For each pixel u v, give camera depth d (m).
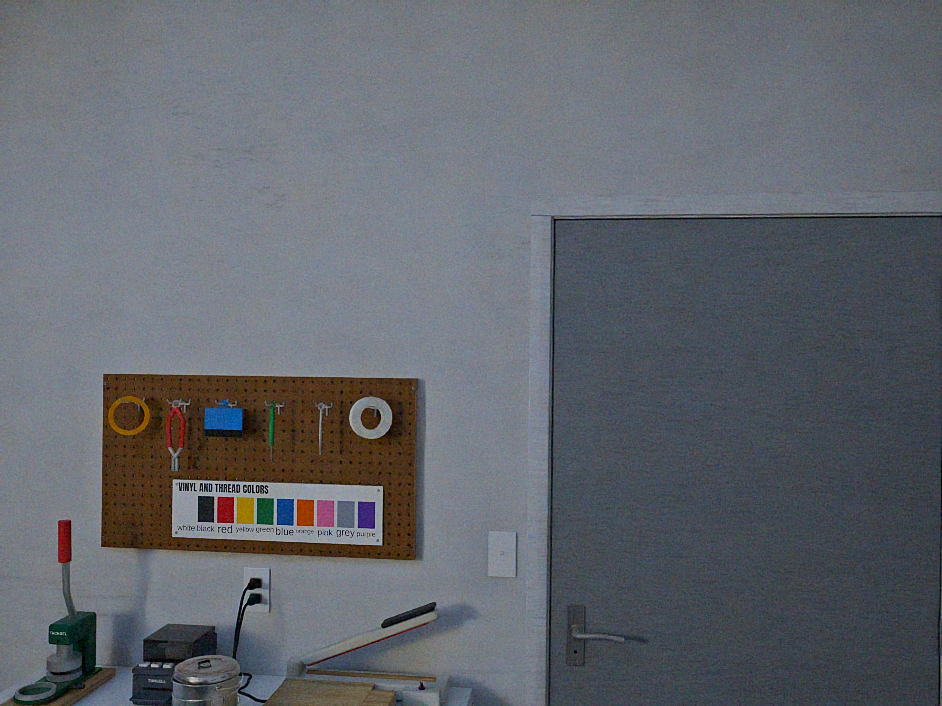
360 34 2.196
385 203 2.186
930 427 2.019
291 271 2.218
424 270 2.173
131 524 2.245
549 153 2.133
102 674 2.159
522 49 2.143
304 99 2.214
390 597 2.182
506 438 2.145
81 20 2.294
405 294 2.179
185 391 2.227
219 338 2.242
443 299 2.166
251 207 2.232
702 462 2.086
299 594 2.212
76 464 2.292
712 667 2.081
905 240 2.027
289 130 2.219
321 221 2.208
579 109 2.124
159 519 2.235
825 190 2.049
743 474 2.073
